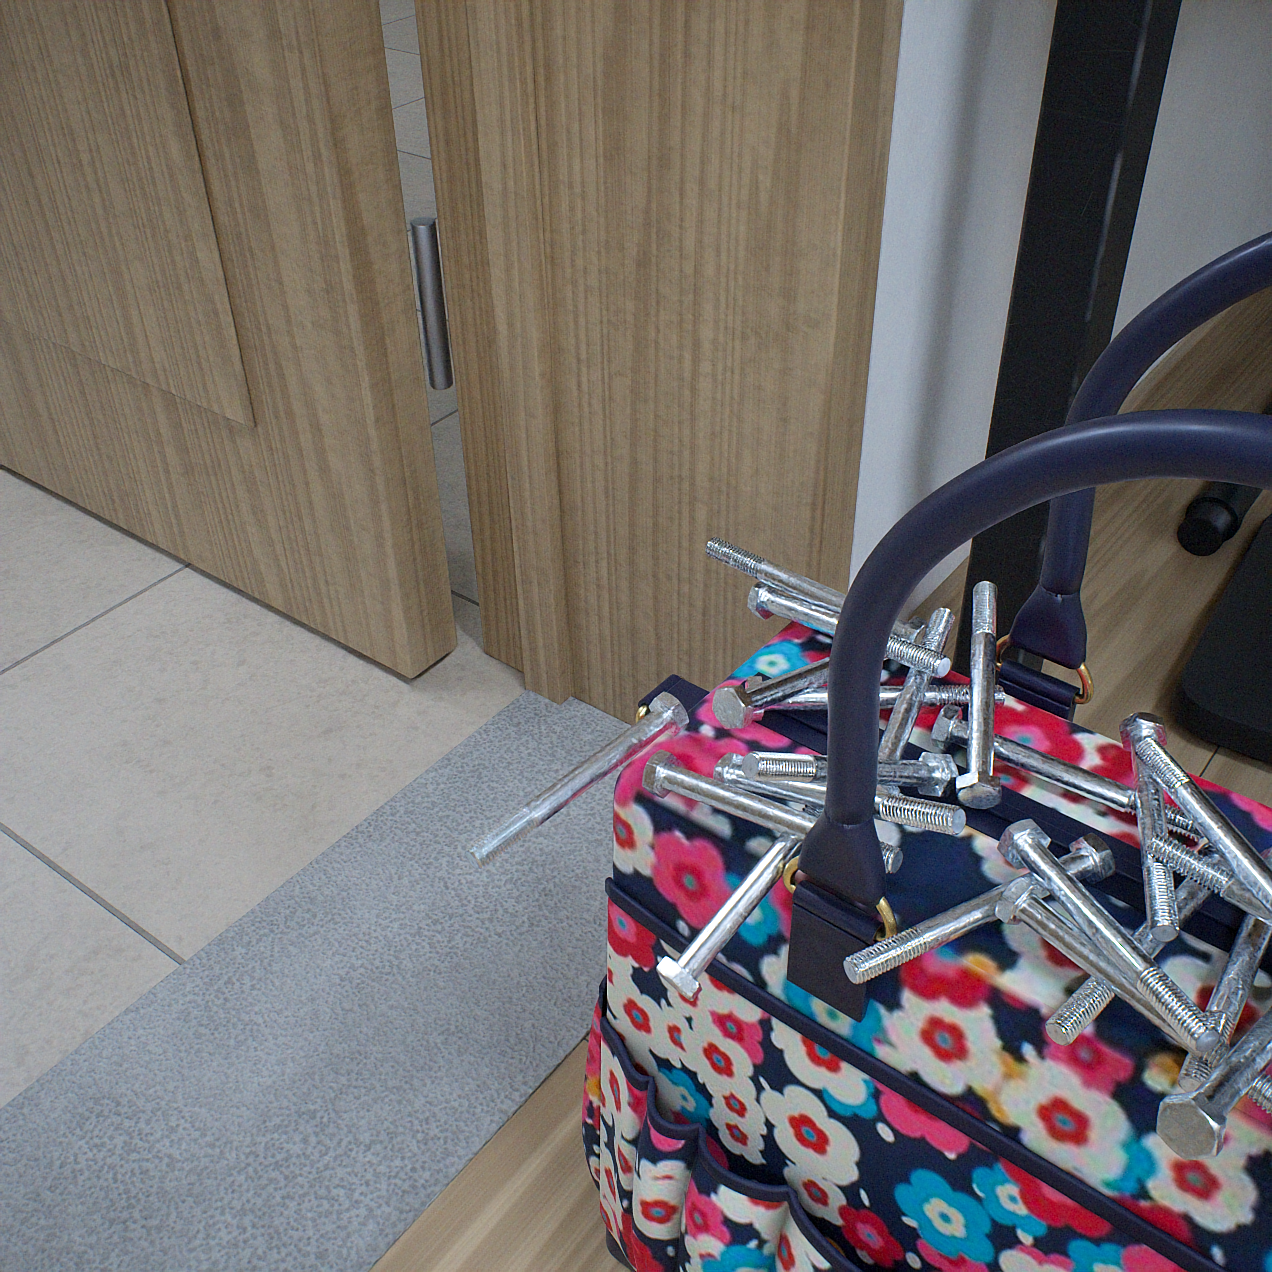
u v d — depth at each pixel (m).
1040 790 0.433
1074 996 0.360
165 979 0.723
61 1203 0.624
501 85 0.660
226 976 0.723
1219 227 1.104
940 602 0.857
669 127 0.628
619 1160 0.521
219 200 0.771
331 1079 0.673
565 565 0.834
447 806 0.820
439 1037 0.691
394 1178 0.631
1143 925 0.377
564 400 0.762
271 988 0.717
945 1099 0.401
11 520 1.082
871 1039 0.413
